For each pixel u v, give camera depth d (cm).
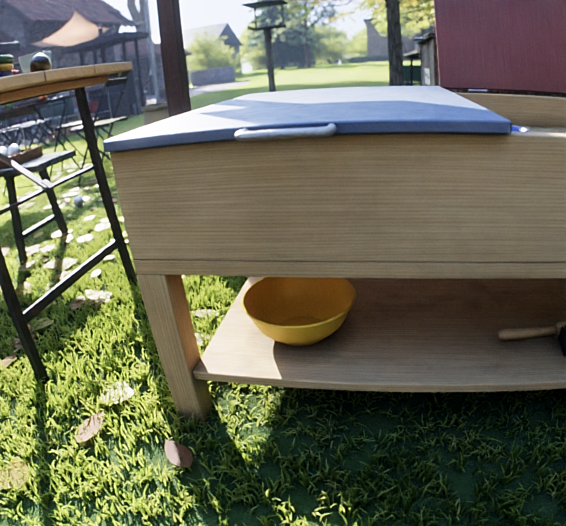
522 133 54.2
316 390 94.1
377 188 60.4
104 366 102.8
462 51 121.0
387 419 85.4
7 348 111.9
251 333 94.2
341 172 60.4
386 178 59.6
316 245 65.7
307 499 68.9
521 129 92.2
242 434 84.7
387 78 1608.9
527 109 118.9
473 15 117.9
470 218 59.6
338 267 66.6
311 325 79.4
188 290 139.8
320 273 67.6
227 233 67.6
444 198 59.2
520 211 57.7
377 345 86.6
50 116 684.0
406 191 59.8
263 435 82.5
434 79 172.3
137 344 114.9
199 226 68.0
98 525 63.0
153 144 61.9
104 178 130.6
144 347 115.1
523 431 76.4
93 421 85.5
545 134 53.5
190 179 64.9
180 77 153.6
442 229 61.1
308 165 60.8
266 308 96.7
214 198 65.5
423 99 81.0
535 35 114.9
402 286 107.7
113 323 124.0
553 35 113.6
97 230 204.3
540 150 53.6
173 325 77.5
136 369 100.6
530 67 117.4
